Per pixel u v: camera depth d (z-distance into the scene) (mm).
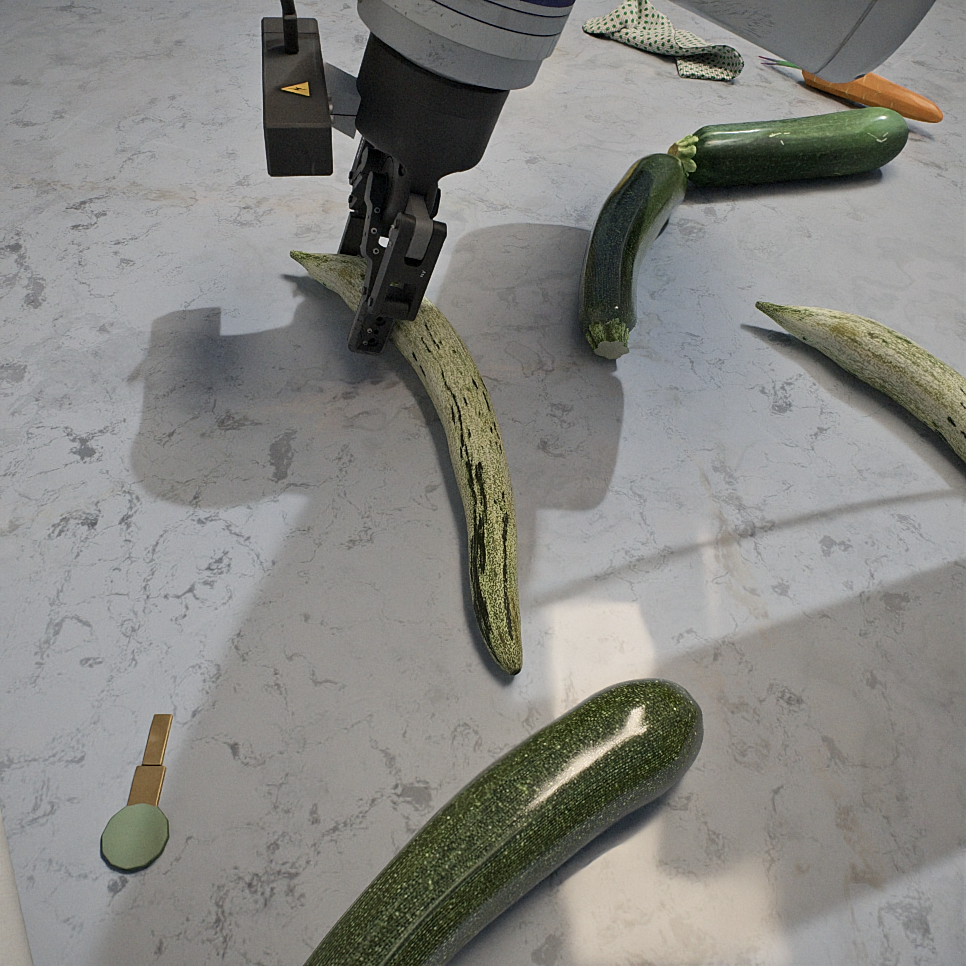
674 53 794
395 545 410
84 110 692
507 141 681
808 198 645
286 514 420
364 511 423
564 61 791
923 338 536
